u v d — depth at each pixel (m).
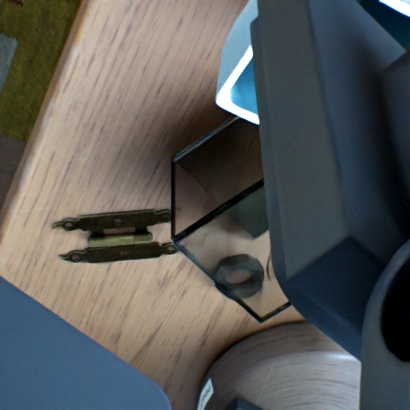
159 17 0.642
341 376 0.765
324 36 0.092
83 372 0.124
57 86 0.669
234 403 0.770
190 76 0.665
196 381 0.812
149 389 0.132
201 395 0.803
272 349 0.767
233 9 0.641
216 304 0.770
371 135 0.086
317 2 0.096
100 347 0.129
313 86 0.085
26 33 1.027
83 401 0.121
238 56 0.563
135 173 0.705
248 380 0.769
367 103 0.090
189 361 0.800
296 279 0.073
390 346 0.067
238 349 0.783
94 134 0.687
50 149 0.693
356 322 0.075
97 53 0.655
